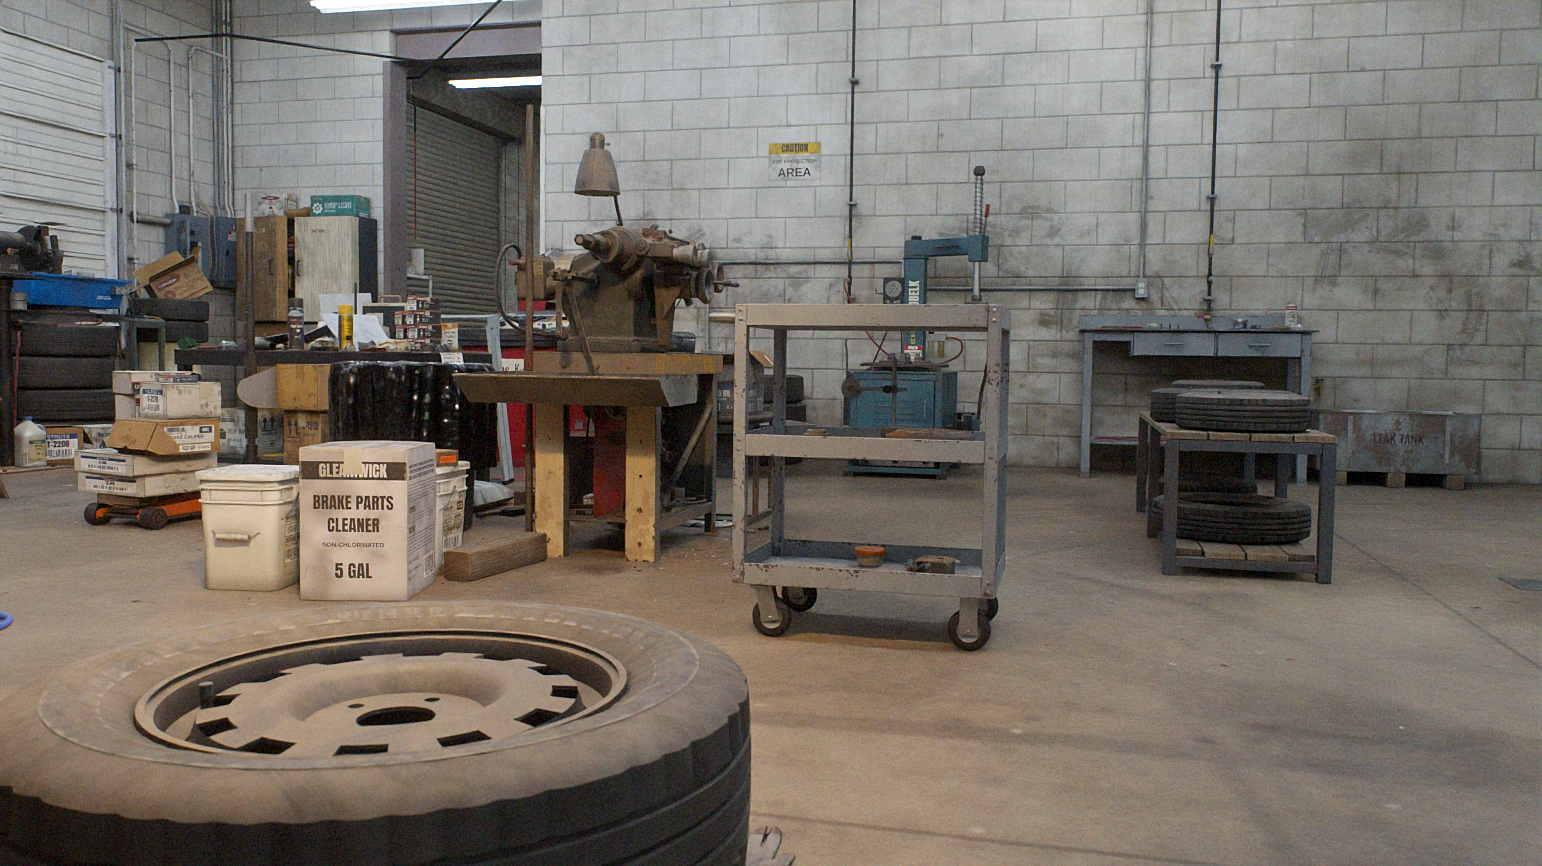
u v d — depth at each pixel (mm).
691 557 3939
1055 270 7462
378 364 4177
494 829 770
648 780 846
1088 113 7366
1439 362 6950
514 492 5225
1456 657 2720
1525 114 6777
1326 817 1742
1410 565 3984
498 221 16283
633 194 8131
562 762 813
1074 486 6398
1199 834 1672
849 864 1556
